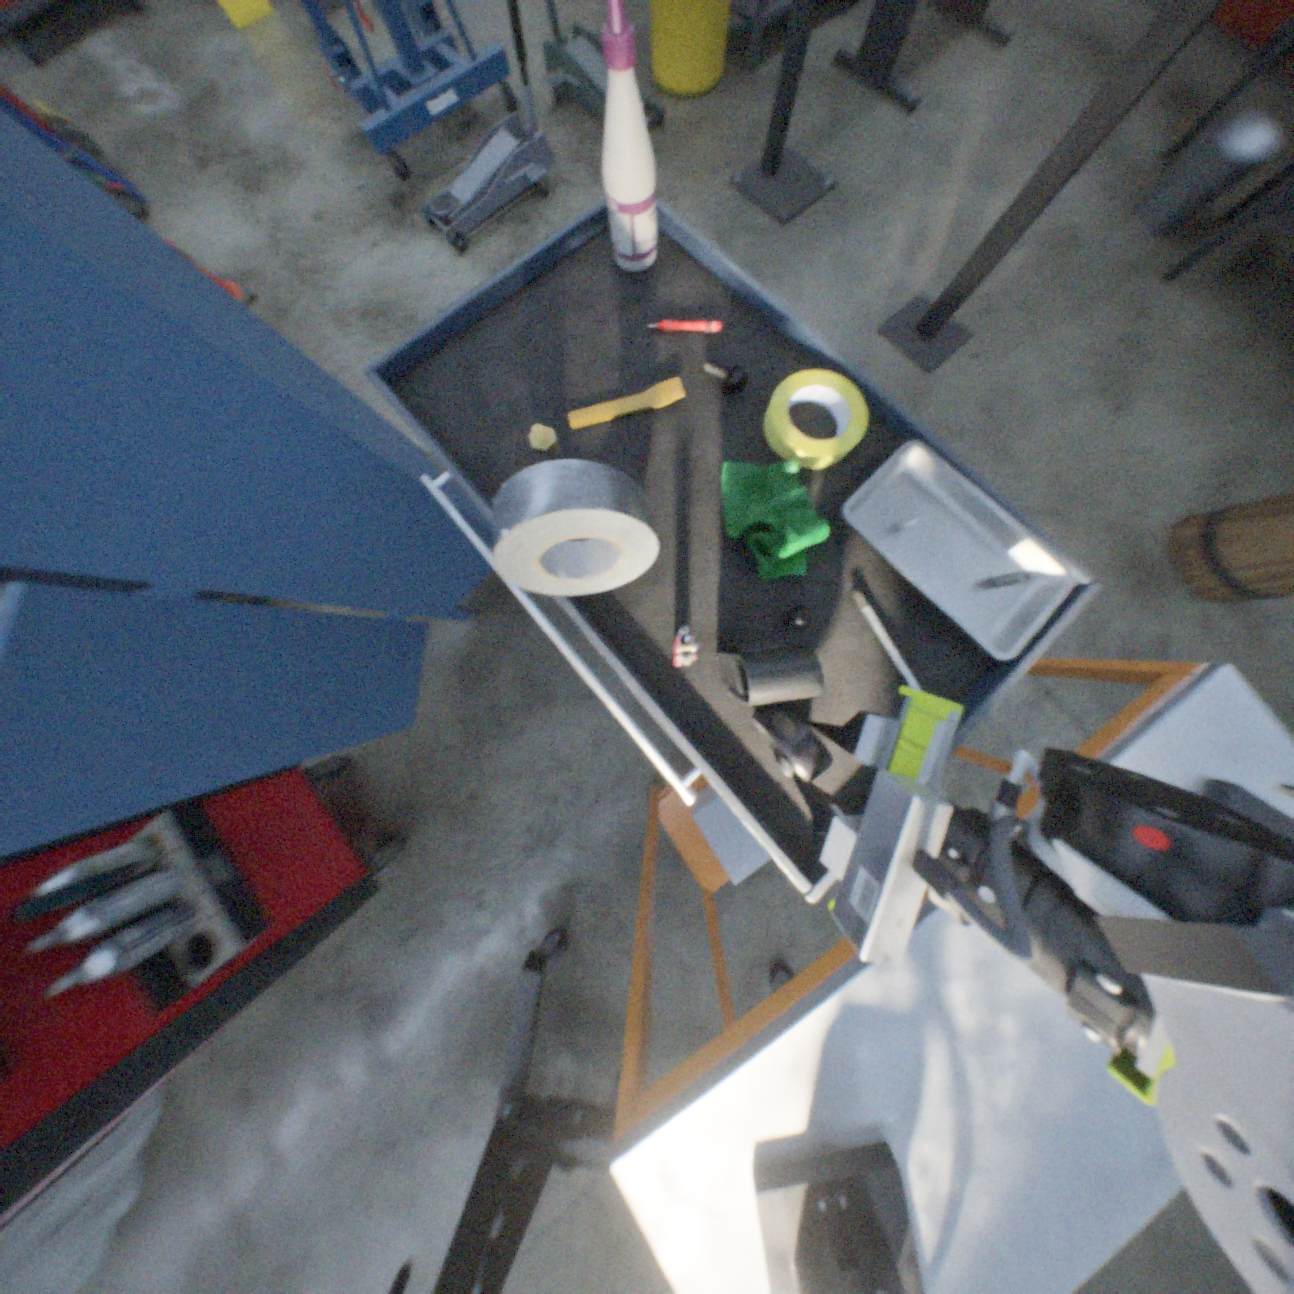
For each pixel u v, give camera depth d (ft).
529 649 3.997
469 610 4.073
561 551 1.064
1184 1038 0.329
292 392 1.518
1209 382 4.443
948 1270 0.896
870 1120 0.960
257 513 1.665
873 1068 0.981
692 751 1.046
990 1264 0.896
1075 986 0.424
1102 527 4.129
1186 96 5.358
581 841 3.654
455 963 3.482
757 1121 0.965
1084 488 4.216
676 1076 1.068
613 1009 3.394
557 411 1.325
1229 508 3.773
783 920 3.500
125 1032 1.667
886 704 1.128
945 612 1.076
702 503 1.253
